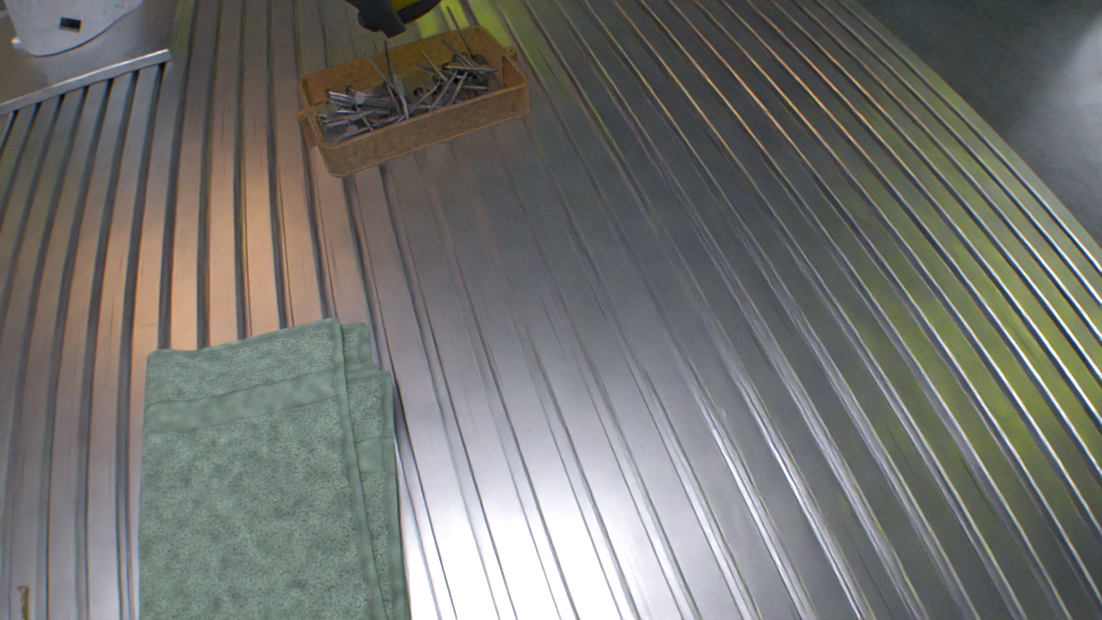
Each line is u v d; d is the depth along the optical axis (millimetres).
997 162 599
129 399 438
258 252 507
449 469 406
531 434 422
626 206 542
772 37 708
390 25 509
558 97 627
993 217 551
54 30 657
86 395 431
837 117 625
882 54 702
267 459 388
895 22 2217
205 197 560
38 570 349
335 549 357
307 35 696
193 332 460
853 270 509
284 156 574
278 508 370
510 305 496
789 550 378
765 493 400
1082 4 2537
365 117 581
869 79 669
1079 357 470
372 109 599
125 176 561
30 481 382
